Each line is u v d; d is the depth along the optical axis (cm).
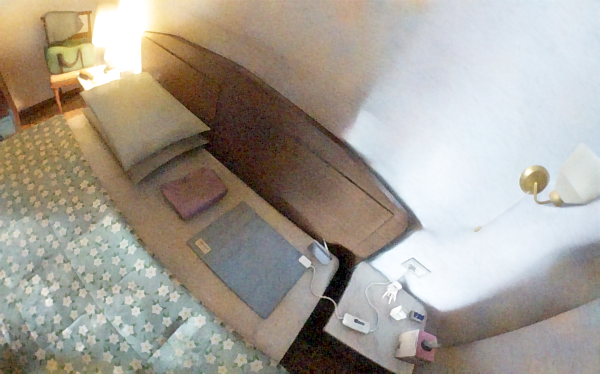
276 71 75.3
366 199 76.6
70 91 141.2
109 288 49.8
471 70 45.7
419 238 81.6
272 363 57.0
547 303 60.4
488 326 84.3
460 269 78.2
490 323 82.7
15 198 44.4
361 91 64.9
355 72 62.5
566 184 32.4
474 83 47.0
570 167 31.5
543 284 58.8
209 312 59.4
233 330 59.1
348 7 52.3
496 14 34.7
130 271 56.0
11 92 87.6
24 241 40.4
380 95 62.6
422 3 42.7
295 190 92.1
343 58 61.8
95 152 77.4
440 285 87.8
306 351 112.4
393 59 55.0
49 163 58.9
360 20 53.0
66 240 49.7
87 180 63.8
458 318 92.3
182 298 58.1
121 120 71.5
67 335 35.0
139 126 73.8
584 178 28.0
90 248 53.1
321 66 66.6
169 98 89.9
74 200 58.2
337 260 97.1
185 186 87.7
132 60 120.7
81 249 51.2
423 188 70.8
